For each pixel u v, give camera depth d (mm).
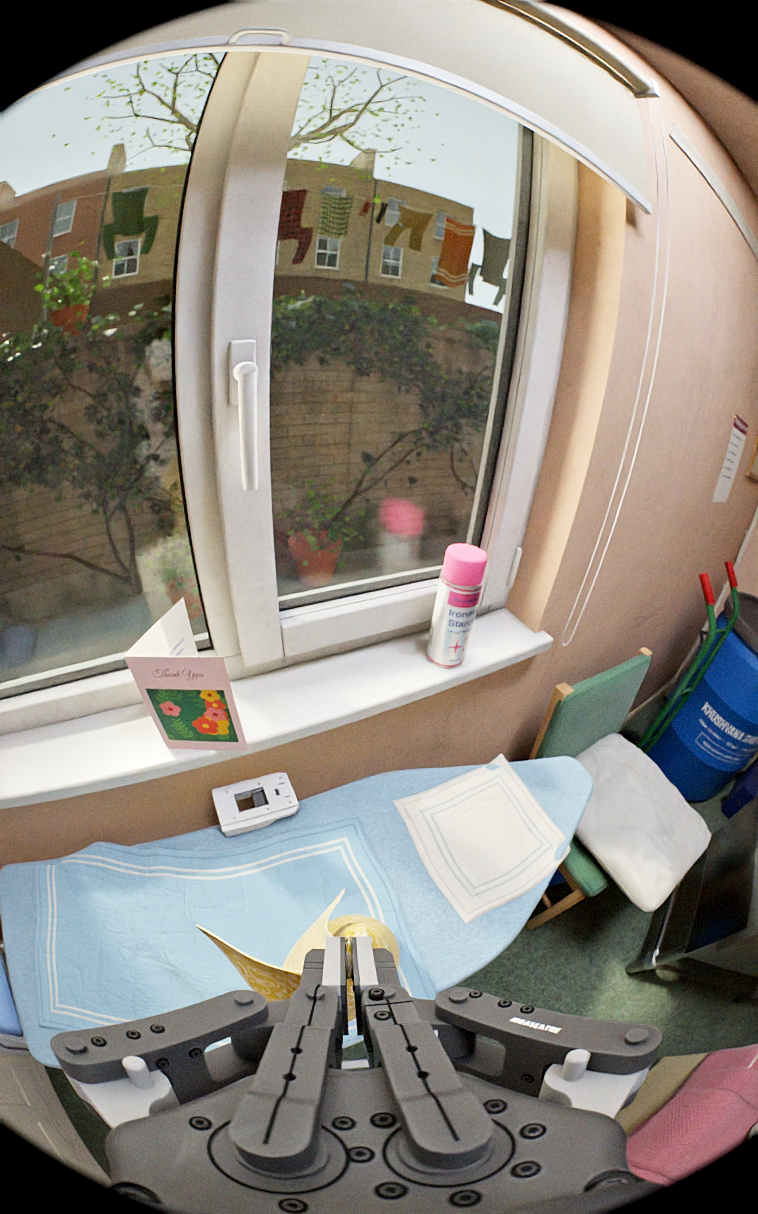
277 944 399
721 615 1307
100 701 483
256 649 549
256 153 177
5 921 275
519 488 612
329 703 572
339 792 619
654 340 457
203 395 349
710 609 881
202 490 410
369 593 636
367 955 95
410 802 613
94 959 301
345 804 601
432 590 659
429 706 713
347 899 469
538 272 394
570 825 577
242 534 444
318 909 451
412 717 707
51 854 467
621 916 1035
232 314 295
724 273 414
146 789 497
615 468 589
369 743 691
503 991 856
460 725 819
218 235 233
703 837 757
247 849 513
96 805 463
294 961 211
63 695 448
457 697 743
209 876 464
